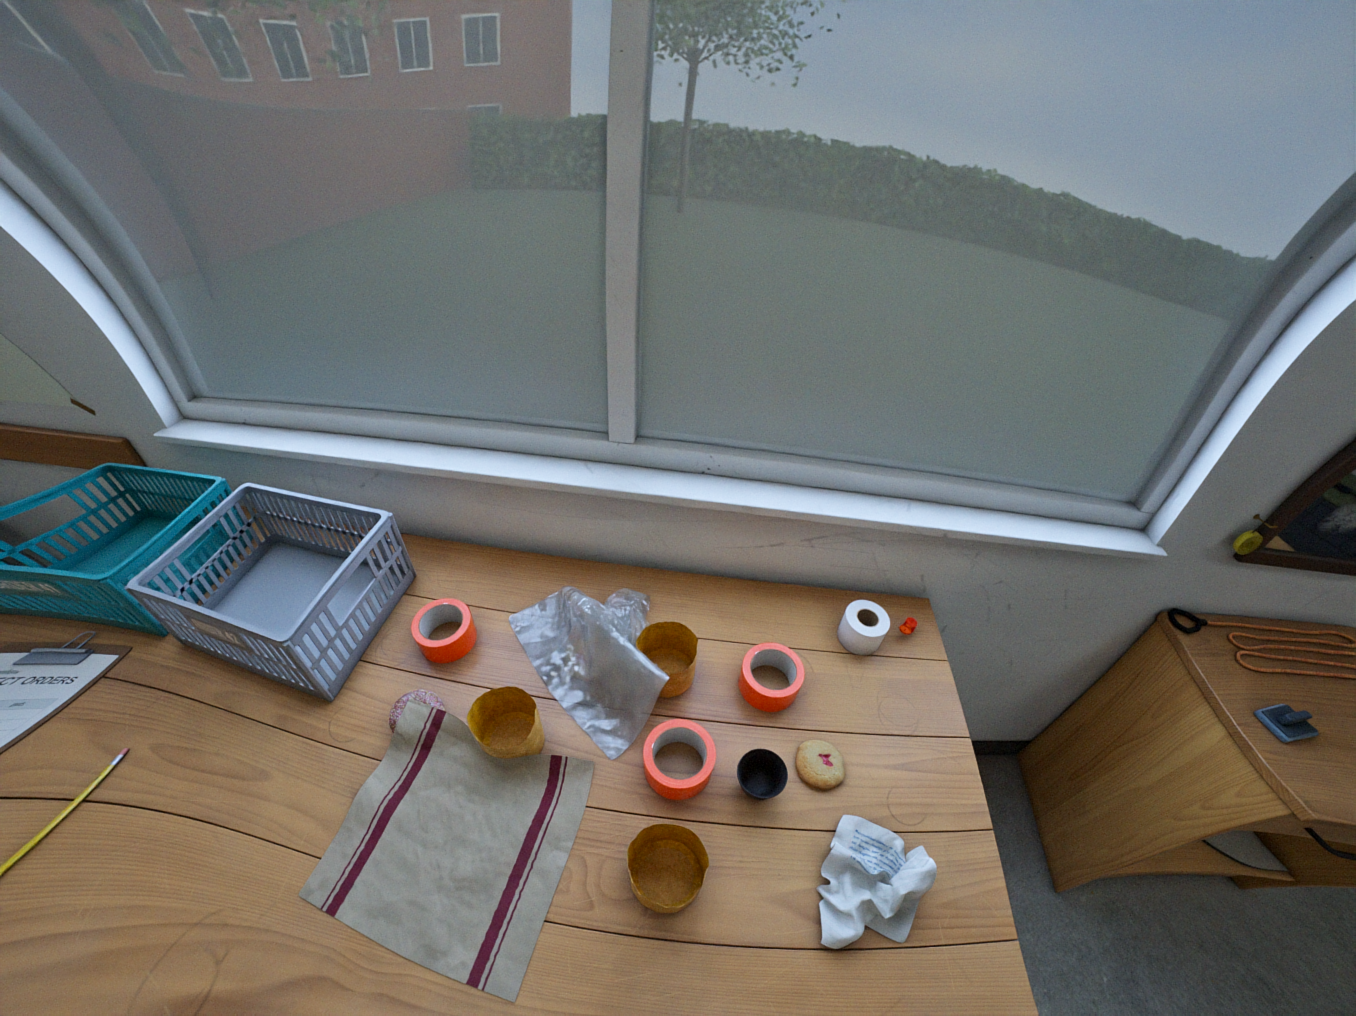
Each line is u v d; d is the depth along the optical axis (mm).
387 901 502
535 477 892
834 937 518
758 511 893
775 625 933
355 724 682
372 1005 419
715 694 809
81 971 422
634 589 970
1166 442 853
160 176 3833
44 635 691
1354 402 661
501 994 448
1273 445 728
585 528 993
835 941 516
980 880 587
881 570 1006
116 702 620
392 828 574
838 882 587
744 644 893
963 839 635
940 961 506
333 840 543
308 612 641
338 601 852
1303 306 619
